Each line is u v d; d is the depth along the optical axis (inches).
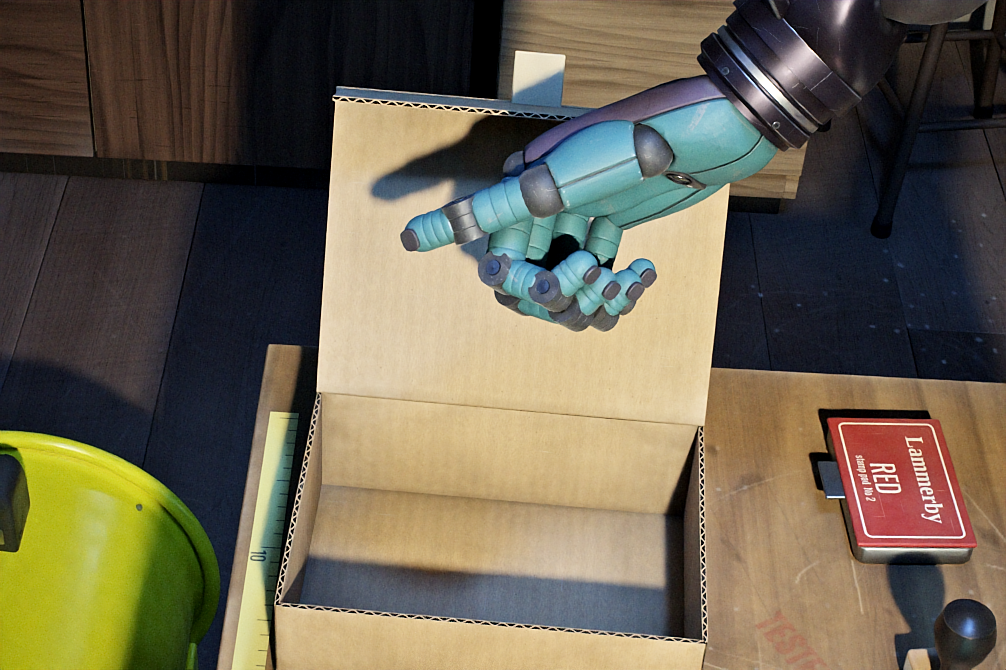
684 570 39.50
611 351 38.93
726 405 43.84
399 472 40.61
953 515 40.62
